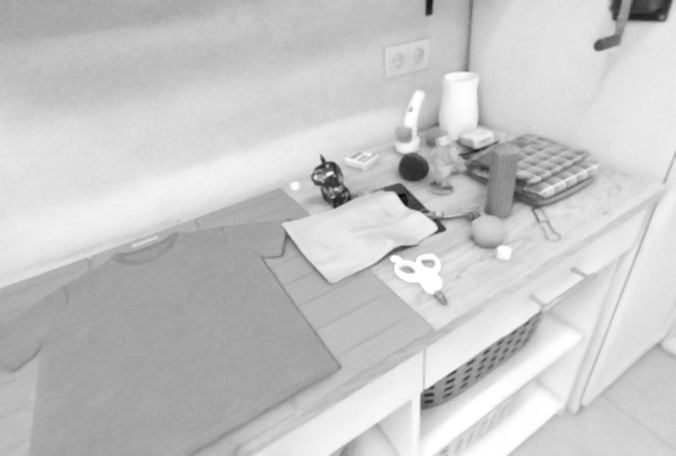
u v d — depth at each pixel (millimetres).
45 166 756
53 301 692
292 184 968
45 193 774
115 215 861
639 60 815
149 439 462
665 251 1043
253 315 617
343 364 530
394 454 906
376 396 600
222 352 561
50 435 480
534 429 1233
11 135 709
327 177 836
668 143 823
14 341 618
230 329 596
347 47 983
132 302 669
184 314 633
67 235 827
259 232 812
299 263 722
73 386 536
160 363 555
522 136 972
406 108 1163
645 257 949
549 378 1309
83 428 483
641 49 805
